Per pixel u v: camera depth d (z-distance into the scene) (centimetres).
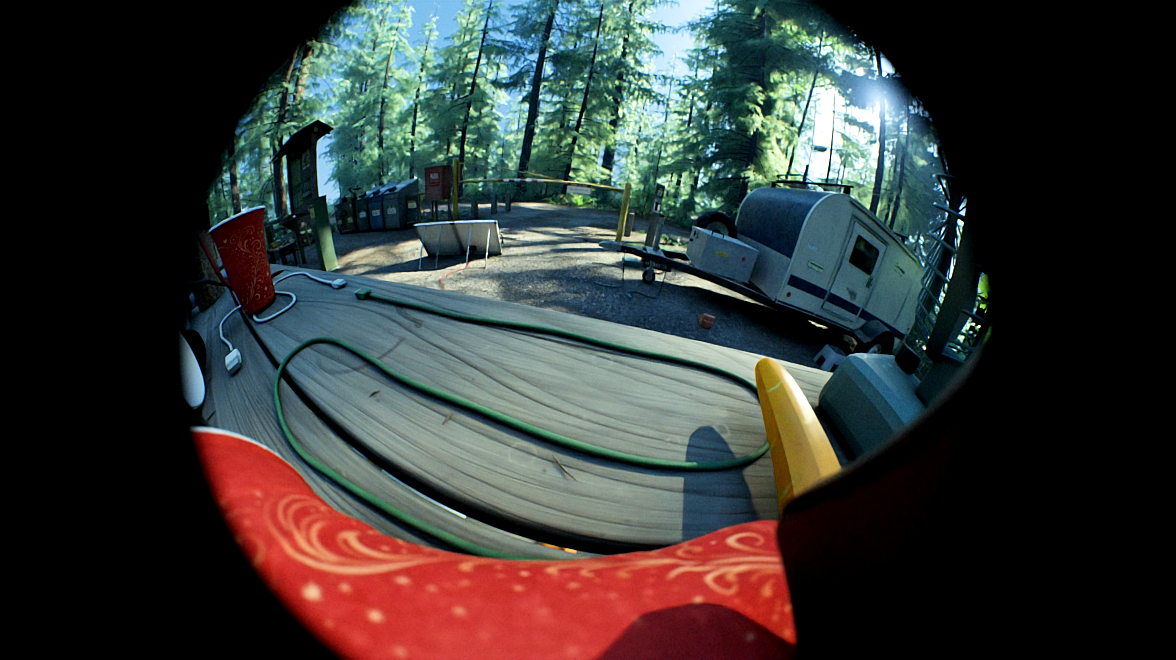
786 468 5.4
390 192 362.7
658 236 226.7
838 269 133.9
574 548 7.1
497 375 11.0
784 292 162.0
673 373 12.8
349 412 7.2
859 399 7.4
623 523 6.2
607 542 5.7
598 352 13.6
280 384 6.3
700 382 12.4
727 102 564.0
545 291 206.2
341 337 10.8
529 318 15.6
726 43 451.4
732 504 6.6
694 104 1456.7
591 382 11.5
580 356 13.1
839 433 8.5
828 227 120.6
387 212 386.4
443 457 7.1
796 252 141.1
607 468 7.9
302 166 133.1
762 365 9.4
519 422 8.7
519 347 13.0
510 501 6.3
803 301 160.6
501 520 6.0
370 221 402.9
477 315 15.2
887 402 5.5
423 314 14.4
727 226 244.5
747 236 227.2
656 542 5.6
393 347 11.2
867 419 6.6
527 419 9.3
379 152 1003.1
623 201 376.8
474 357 11.8
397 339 11.8
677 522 6.2
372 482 5.3
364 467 5.6
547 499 6.6
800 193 141.6
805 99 593.8
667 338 15.8
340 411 7.0
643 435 9.3
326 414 6.7
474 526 5.4
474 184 1447.9
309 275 17.5
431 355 11.3
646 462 7.9
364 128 1075.1
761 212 195.3
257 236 7.6
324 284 16.6
